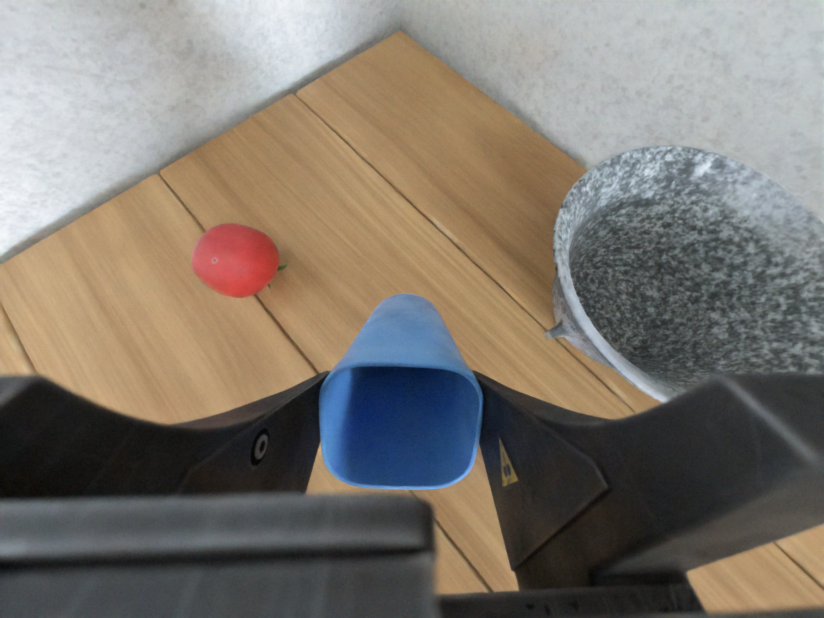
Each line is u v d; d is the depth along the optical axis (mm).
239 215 310
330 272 291
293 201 316
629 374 158
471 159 337
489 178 329
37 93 243
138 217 308
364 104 361
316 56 374
